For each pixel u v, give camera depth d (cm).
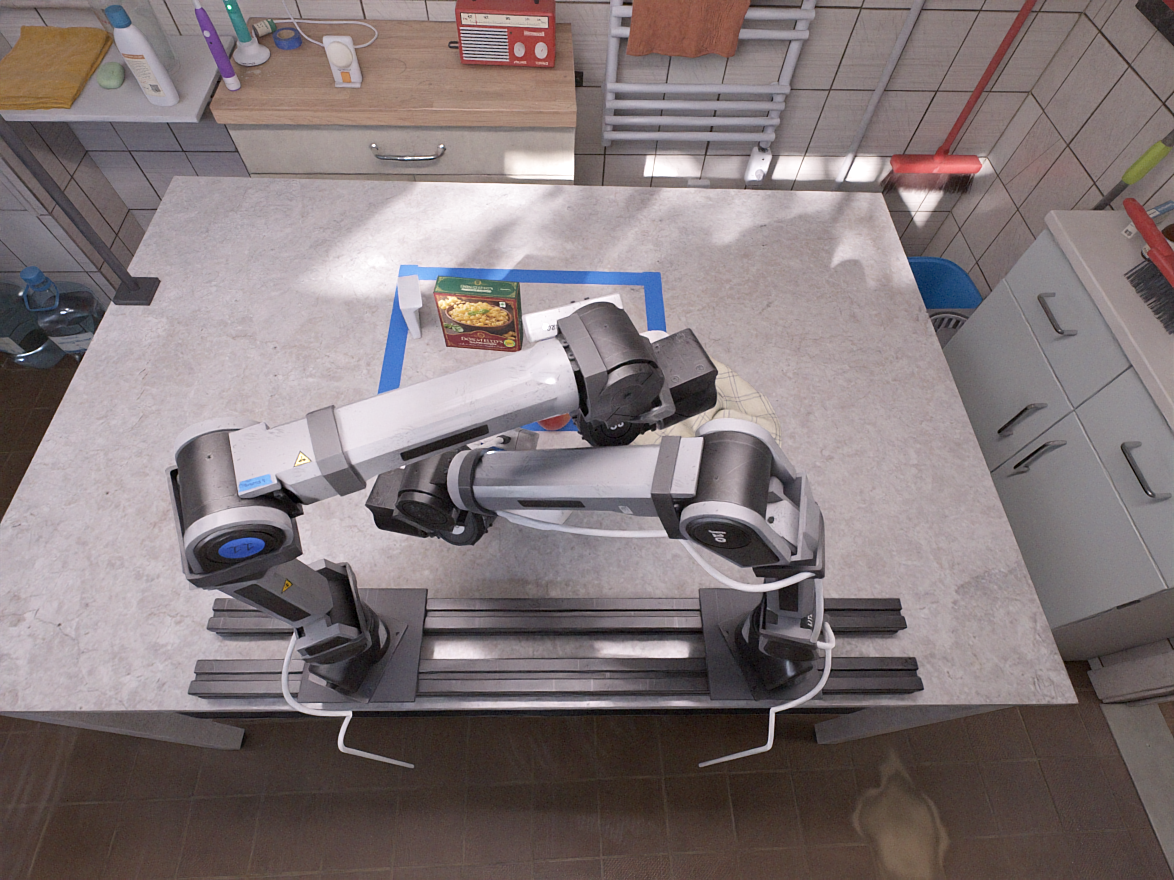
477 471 53.6
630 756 146.3
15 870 131.1
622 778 144.0
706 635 77.7
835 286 115.8
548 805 140.6
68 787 139.0
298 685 73.6
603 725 149.4
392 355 103.8
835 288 115.5
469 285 94.9
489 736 147.3
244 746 144.4
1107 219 122.3
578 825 138.9
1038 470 129.0
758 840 138.7
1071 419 120.6
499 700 77.3
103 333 104.0
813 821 140.9
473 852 135.6
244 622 77.0
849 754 148.3
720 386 100.0
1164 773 148.2
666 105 165.9
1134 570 108.1
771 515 49.4
